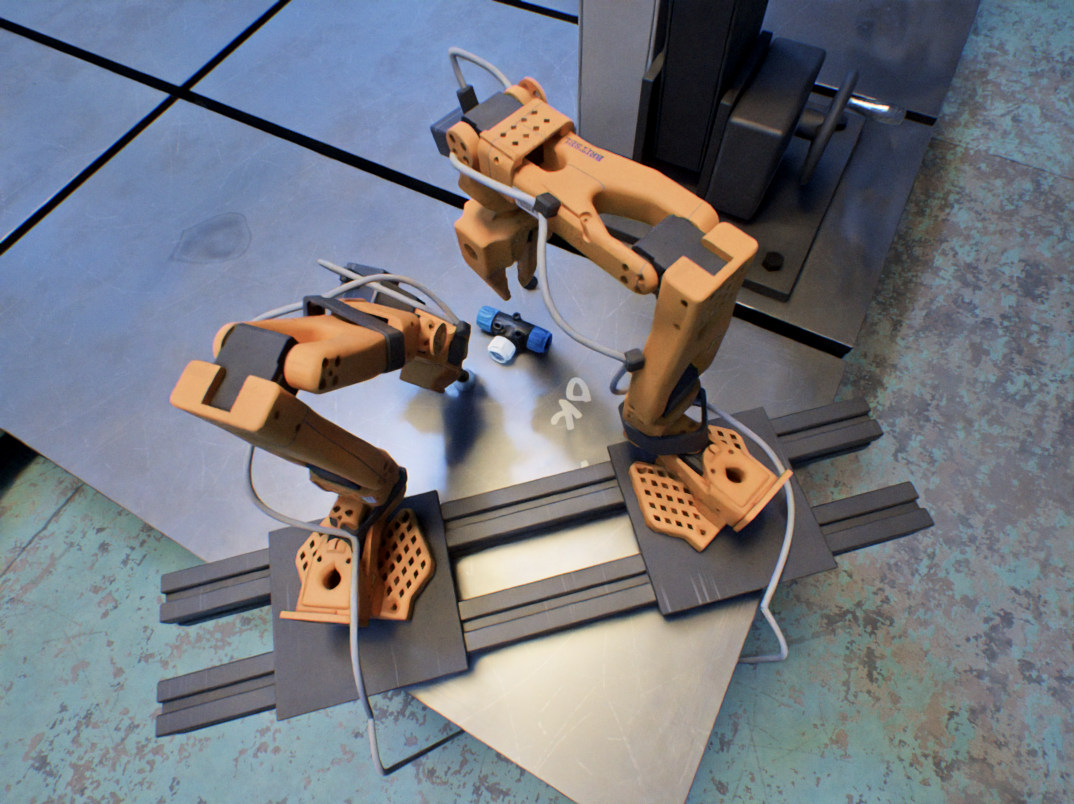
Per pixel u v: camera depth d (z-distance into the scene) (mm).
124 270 680
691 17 491
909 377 1243
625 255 294
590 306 628
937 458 1163
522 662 480
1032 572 1063
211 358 622
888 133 718
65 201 734
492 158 322
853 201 674
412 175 725
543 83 788
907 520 475
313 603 393
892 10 820
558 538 522
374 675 438
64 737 1020
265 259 678
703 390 438
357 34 854
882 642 1025
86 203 730
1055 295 1314
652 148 662
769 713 986
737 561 461
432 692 473
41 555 1163
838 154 685
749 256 283
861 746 959
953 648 1015
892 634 1029
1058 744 948
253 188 728
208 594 475
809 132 592
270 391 262
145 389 609
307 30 863
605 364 597
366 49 837
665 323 305
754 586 453
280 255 679
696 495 445
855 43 793
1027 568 1066
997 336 1275
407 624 452
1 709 1044
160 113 814
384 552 461
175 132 780
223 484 559
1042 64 1641
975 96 1599
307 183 727
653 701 463
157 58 851
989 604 1043
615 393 406
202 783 980
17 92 832
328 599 393
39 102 820
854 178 689
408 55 827
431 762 978
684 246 293
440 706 468
